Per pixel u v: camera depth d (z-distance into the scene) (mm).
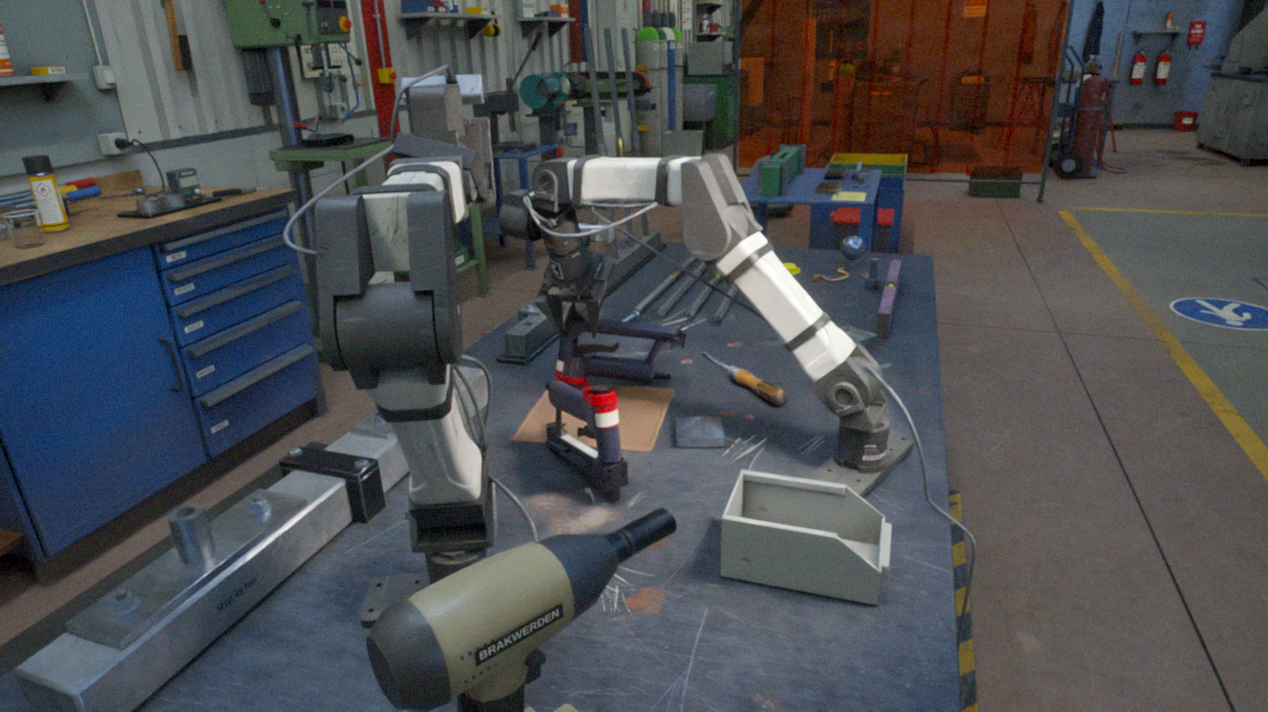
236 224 2472
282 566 829
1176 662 1683
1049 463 2490
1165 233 5214
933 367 1310
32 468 1958
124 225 2214
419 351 543
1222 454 2498
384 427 1022
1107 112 7631
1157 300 3935
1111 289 4127
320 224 534
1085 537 2119
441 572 750
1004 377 3123
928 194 6728
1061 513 2230
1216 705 1569
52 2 2549
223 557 763
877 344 1417
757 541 785
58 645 665
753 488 878
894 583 798
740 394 1238
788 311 966
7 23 2425
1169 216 5682
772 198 2636
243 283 2561
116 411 2168
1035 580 1961
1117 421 2738
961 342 3492
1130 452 2534
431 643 421
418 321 535
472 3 5106
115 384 2158
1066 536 2127
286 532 830
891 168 5029
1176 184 6842
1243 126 7642
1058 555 2051
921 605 765
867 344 1369
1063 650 1734
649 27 7850
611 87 1813
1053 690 1629
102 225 2228
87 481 2105
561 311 1242
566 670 703
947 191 6830
